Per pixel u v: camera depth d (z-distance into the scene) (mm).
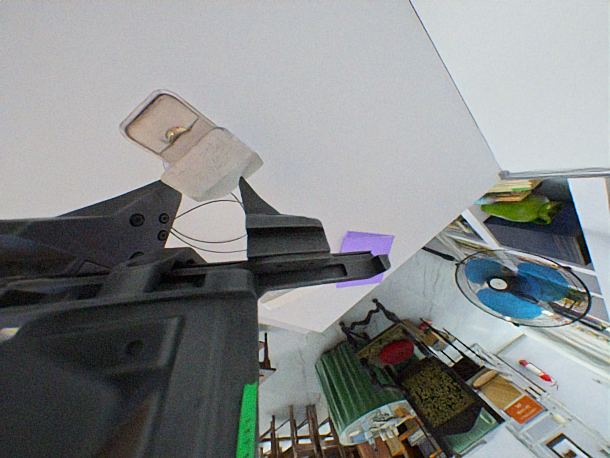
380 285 1969
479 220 1101
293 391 2326
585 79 306
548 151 443
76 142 295
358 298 631
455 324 2801
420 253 1939
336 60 345
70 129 287
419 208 544
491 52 341
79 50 259
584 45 276
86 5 246
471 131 487
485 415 1811
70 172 307
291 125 367
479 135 499
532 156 477
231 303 50
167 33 275
